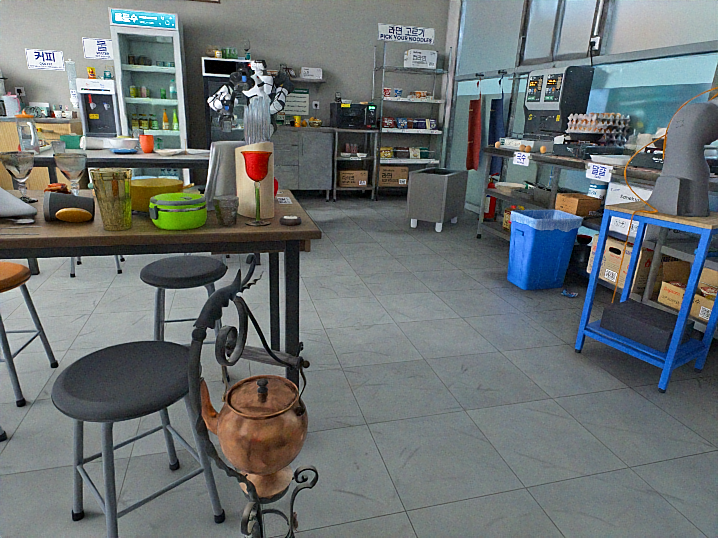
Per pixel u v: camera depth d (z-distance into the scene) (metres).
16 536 1.203
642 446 1.642
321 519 1.292
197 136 5.687
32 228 1.225
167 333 2.305
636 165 2.675
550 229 2.960
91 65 5.172
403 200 6.164
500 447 1.606
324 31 5.687
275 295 2.053
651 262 2.635
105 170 1.251
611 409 1.847
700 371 2.148
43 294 2.702
